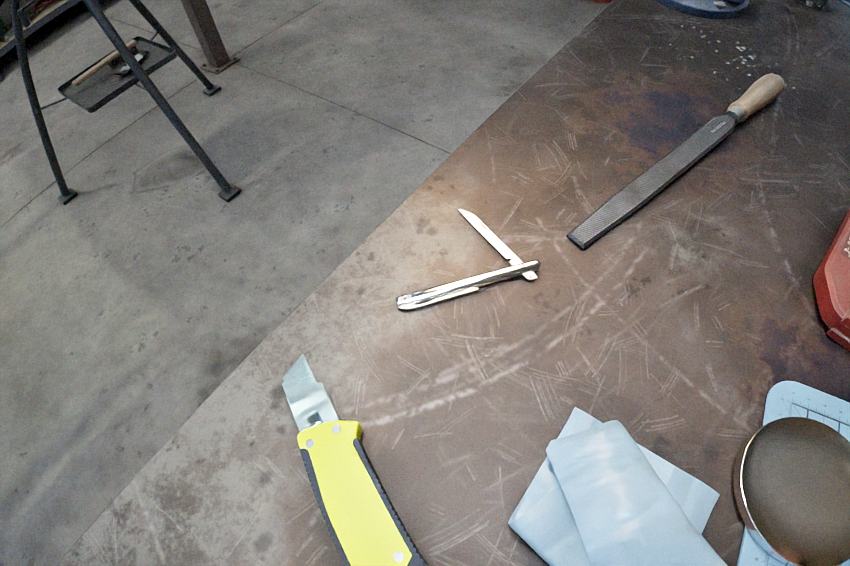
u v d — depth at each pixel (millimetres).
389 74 2050
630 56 536
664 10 601
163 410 1244
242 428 314
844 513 248
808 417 293
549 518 260
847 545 238
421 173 1693
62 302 1463
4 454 1179
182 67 2221
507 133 465
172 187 1729
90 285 1495
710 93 493
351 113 1907
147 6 2717
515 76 1997
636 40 556
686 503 269
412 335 347
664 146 446
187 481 295
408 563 246
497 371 328
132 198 1713
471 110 1878
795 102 484
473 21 2283
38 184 1814
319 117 1905
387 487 290
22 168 1891
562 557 248
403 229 403
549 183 424
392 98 1949
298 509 284
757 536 251
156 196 1709
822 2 611
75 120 2054
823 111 475
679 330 338
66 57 2455
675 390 314
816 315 338
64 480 1141
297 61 2160
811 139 449
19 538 1050
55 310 1447
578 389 318
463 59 2089
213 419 318
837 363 316
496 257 382
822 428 278
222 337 1362
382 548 251
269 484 293
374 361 337
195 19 1953
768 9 610
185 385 1283
